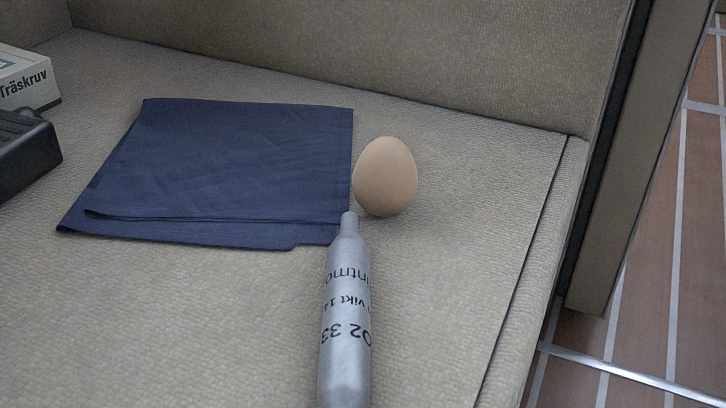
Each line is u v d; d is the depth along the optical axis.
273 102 0.545
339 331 0.304
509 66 0.498
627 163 0.528
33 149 0.428
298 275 0.372
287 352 0.326
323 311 0.325
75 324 0.338
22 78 0.494
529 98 0.506
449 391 0.309
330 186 0.439
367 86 0.560
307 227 0.405
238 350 0.326
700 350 0.635
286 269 0.376
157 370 0.315
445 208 0.429
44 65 0.507
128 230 0.397
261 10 0.562
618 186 0.542
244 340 0.332
